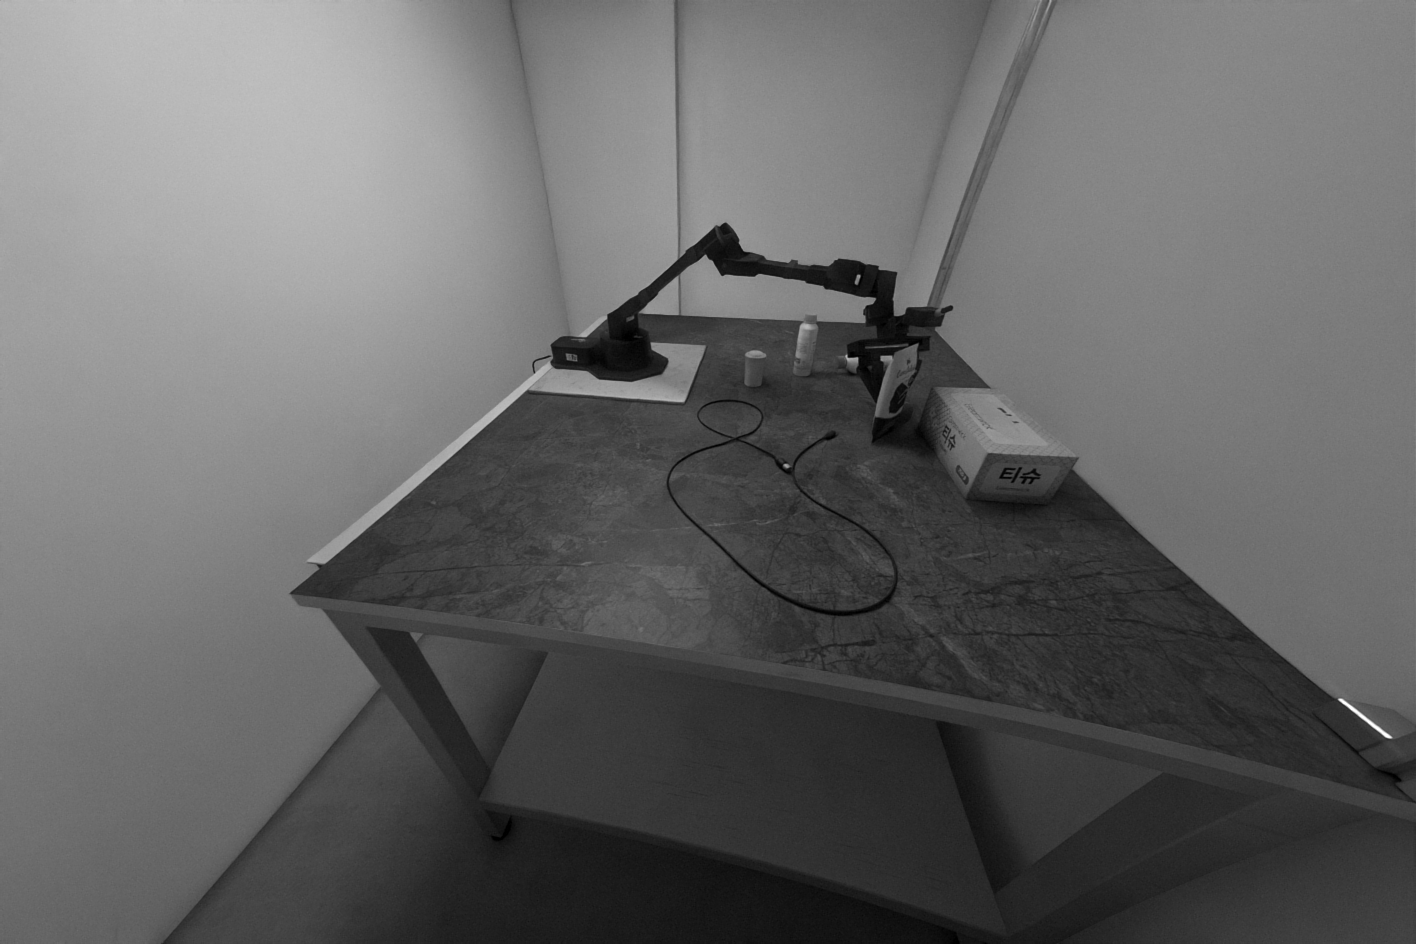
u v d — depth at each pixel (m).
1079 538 0.621
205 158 0.872
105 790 0.857
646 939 0.932
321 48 1.054
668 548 0.603
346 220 1.110
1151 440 0.629
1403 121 0.477
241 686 1.006
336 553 0.604
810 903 0.972
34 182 0.719
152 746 0.896
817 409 0.947
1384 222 0.469
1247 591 0.516
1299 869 0.513
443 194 1.399
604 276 2.135
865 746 0.984
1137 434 0.650
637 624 0.503
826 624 0.503
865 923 0.954
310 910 0.993
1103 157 0.796
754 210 1.916
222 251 0.895
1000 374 0.995
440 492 0.709
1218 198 0.602
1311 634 0.472
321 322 1.068
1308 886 0.509
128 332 0.794
